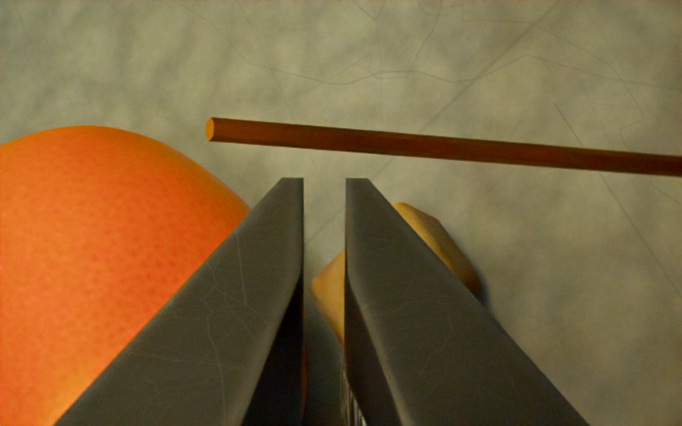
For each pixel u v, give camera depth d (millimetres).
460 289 108
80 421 93
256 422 99
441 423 94
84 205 177
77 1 233
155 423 93
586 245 184
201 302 106
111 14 229
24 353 171
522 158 144
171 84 220
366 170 201
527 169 190
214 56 218
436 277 110
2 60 238
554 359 182
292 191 122
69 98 229
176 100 219
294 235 115
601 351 180
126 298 171
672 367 175
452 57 199
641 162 150
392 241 115
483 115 194
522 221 188
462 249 192
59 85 231
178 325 103
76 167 181
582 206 185
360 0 208
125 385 97
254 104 212
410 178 198
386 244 114
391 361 100
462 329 103
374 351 102
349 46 207
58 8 234
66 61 231
